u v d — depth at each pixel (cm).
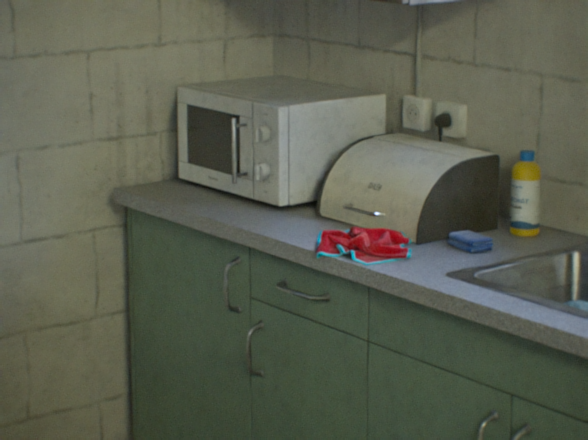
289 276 368.4
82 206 424.0
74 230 423.8
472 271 334.9
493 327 309.6
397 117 415.0
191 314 405.2
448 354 327.3
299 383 371.4
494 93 384.7
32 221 415.2
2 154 405.9
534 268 345.3
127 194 414.4
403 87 411.3
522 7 373.0
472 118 392.2
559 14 364.0
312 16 437.6
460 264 341.5
